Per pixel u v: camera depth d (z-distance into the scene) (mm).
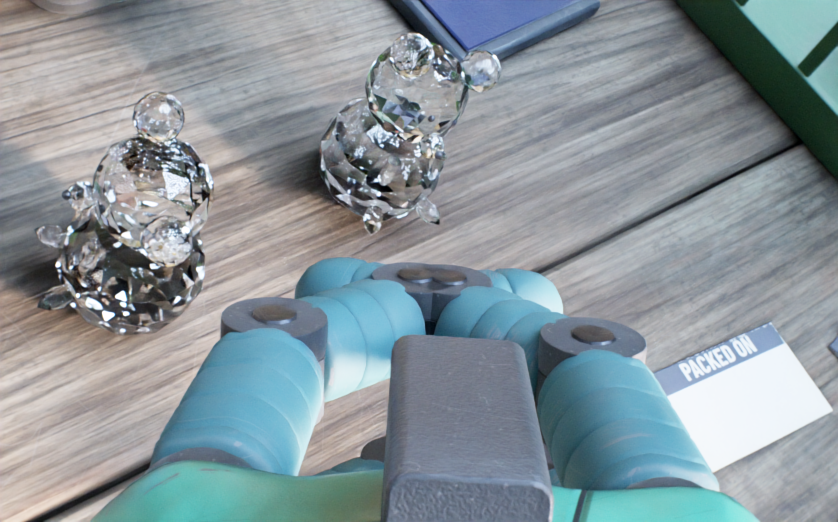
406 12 545
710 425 483
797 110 597
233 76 496
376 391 440
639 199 541
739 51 610
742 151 584
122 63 480
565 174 533
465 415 113
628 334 202
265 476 141
